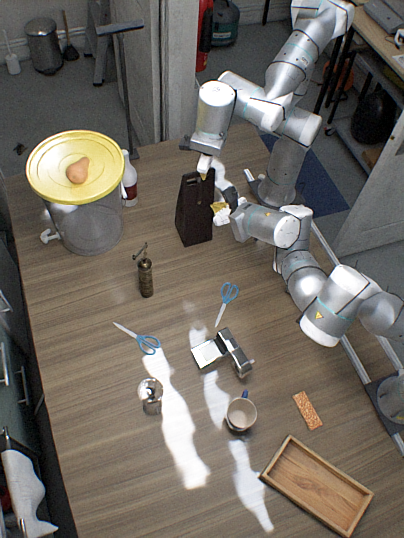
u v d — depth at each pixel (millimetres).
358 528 1240
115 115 3364
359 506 1257
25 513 1227
